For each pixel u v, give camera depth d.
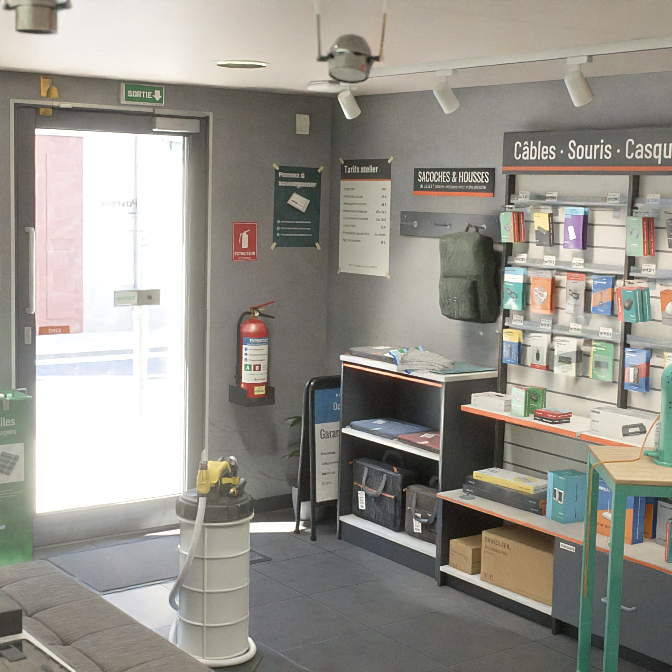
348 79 1.614
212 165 5.934
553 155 4.941
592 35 3.635
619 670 4.341
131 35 3.923
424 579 5.308
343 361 5.772
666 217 4.577
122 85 5.568
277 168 6.160
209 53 4.389
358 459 5.840
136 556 5.510
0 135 5.280
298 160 6.235
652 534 4.542
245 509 4.199
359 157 6.153
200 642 4.195
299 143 6.228
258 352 6.013
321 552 5.665
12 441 5.147
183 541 4.204
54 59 4.742
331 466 5.892
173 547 5.662
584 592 3.655
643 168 4.571
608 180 4.798
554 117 5.056
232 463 4.367
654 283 4.636
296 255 6.294
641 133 4.571
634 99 4.711
